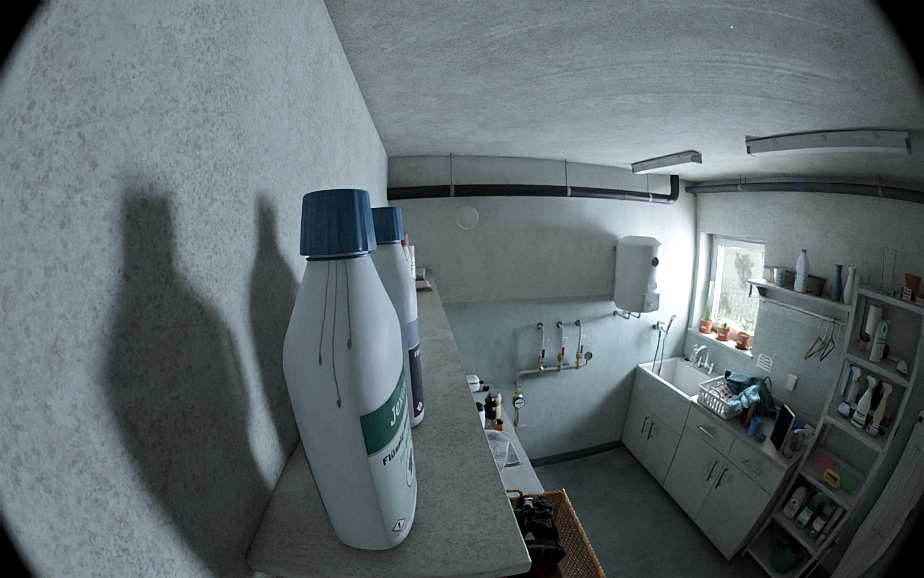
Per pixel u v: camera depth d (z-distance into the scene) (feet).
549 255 6.895
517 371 7.372
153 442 0.392
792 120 1.837
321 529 0.738
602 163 6.393
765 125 2.297
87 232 0.265
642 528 5.268
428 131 4.443
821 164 2.543
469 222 6.453
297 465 1.019
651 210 7.005
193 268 0.616
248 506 0.683
